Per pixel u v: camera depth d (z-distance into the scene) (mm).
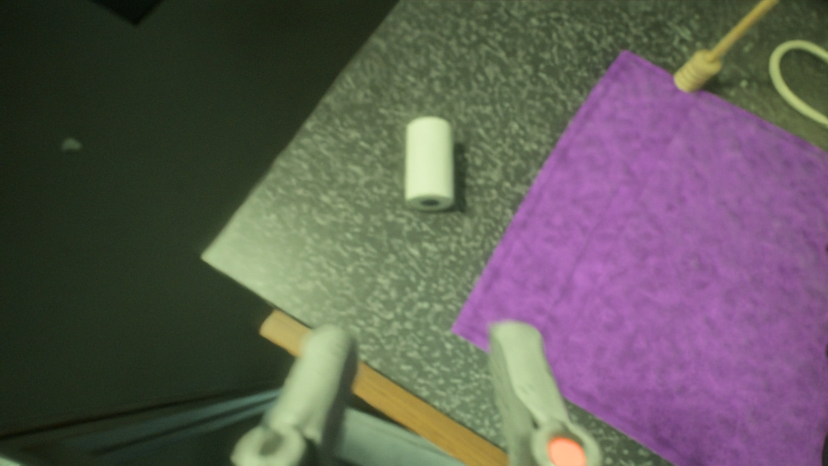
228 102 1381
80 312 1174
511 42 359
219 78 1406
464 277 299
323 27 1478
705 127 335
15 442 281
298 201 312
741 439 269
